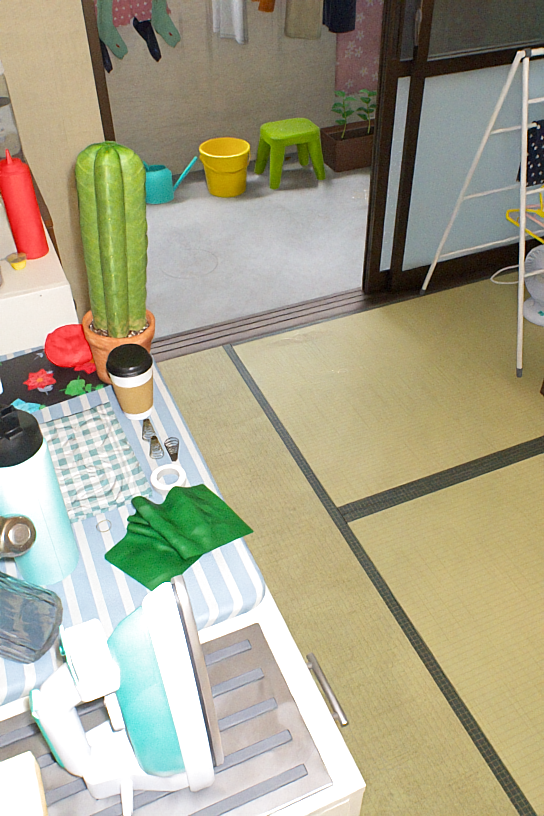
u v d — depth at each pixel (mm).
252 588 853
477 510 1971
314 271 2934
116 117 3382
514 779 1444
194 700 609
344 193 3477
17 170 1192
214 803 690
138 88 3342
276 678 790
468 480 2055
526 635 1684
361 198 3433
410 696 1577
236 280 2891
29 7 1710
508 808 1404
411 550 1873
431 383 2385
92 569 877
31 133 1884
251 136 3709
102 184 927
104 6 2753
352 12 3182
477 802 1413
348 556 1862
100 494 955
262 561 1854
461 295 2783
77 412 1095
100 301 1061
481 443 2168
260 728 748
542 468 2086
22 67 1782
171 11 3197
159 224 3264
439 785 1437
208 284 2872
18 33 1734
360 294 2792
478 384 2377
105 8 2757
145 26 3123
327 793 705
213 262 3001
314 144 3464
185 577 866
